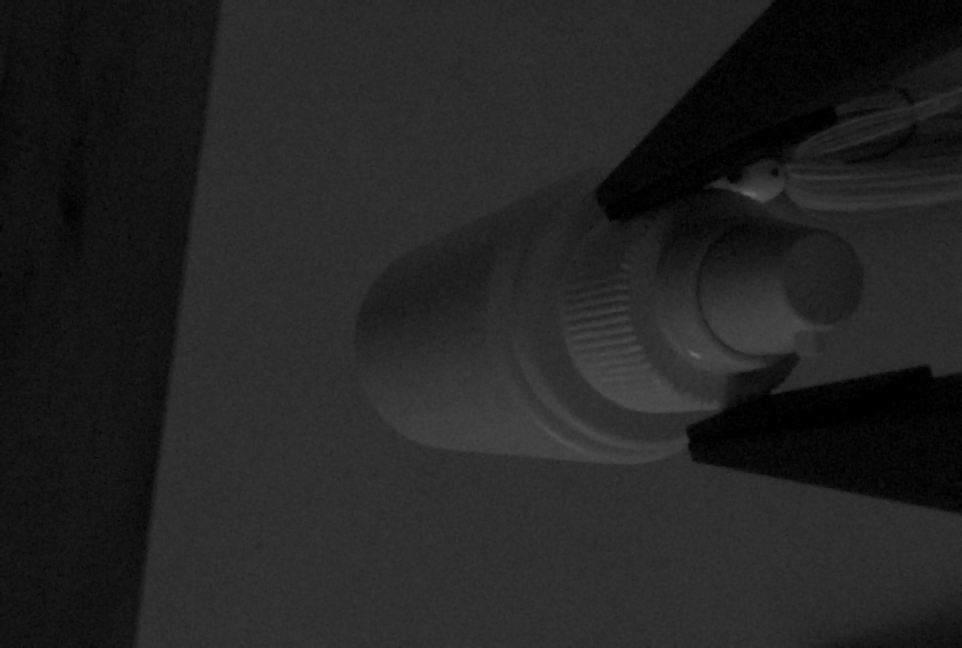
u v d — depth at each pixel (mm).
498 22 371
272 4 378
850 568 354
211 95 379
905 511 353
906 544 353
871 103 359
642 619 359
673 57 365
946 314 354
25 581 1140
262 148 377
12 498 1145
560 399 172
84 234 1148
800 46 121
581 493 363
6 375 1150
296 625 370
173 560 374
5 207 1157
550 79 369
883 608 353
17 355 1150
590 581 361
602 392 171
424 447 368
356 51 375
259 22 379
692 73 365
